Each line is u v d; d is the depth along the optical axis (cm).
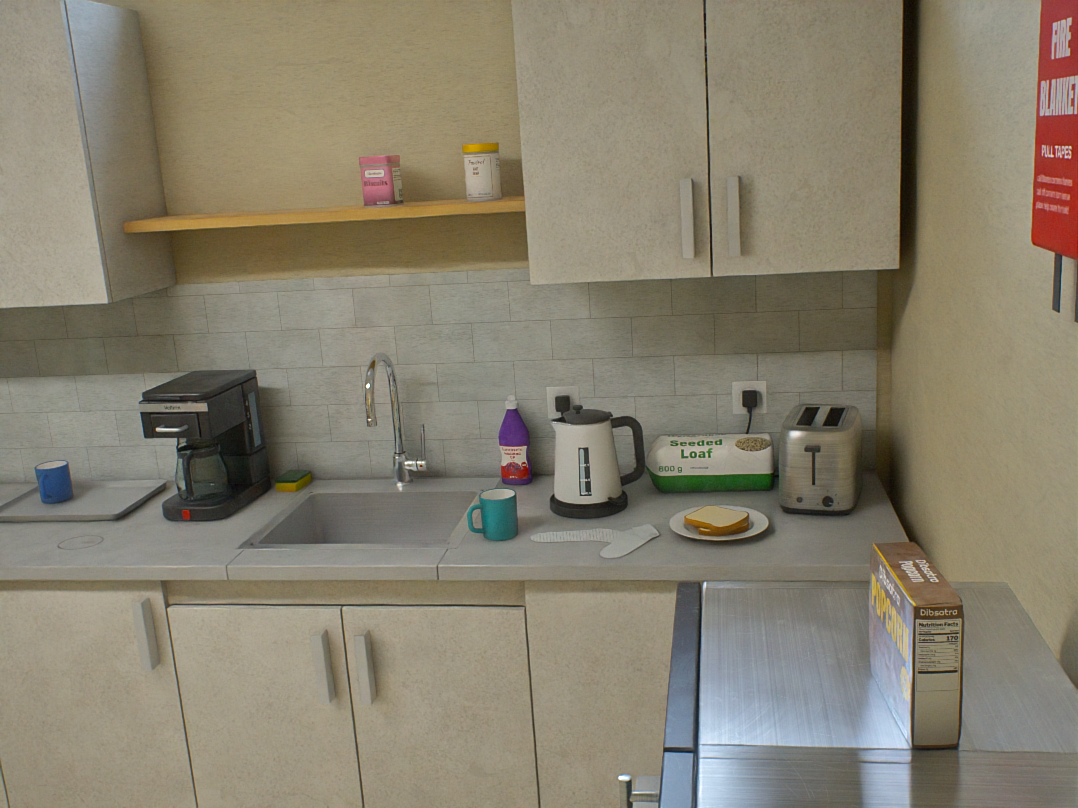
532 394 270.9
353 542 273.9
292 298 274.2
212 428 250.6
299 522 263.4
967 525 180.3
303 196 268.3
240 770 242.9
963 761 91.3
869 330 254.8
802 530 226.1
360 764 237.8
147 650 234.9
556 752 229.8
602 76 219.0
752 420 264.2
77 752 248.4
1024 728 95.7
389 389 269.8
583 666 224.0
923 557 100.4
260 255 273.7
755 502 245.0
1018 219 144.9
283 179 268.0
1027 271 141.3
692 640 116.8
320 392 279.3
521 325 267.0
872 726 97.5
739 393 263.0
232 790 244.5
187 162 270.6
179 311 279.7
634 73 217.9
